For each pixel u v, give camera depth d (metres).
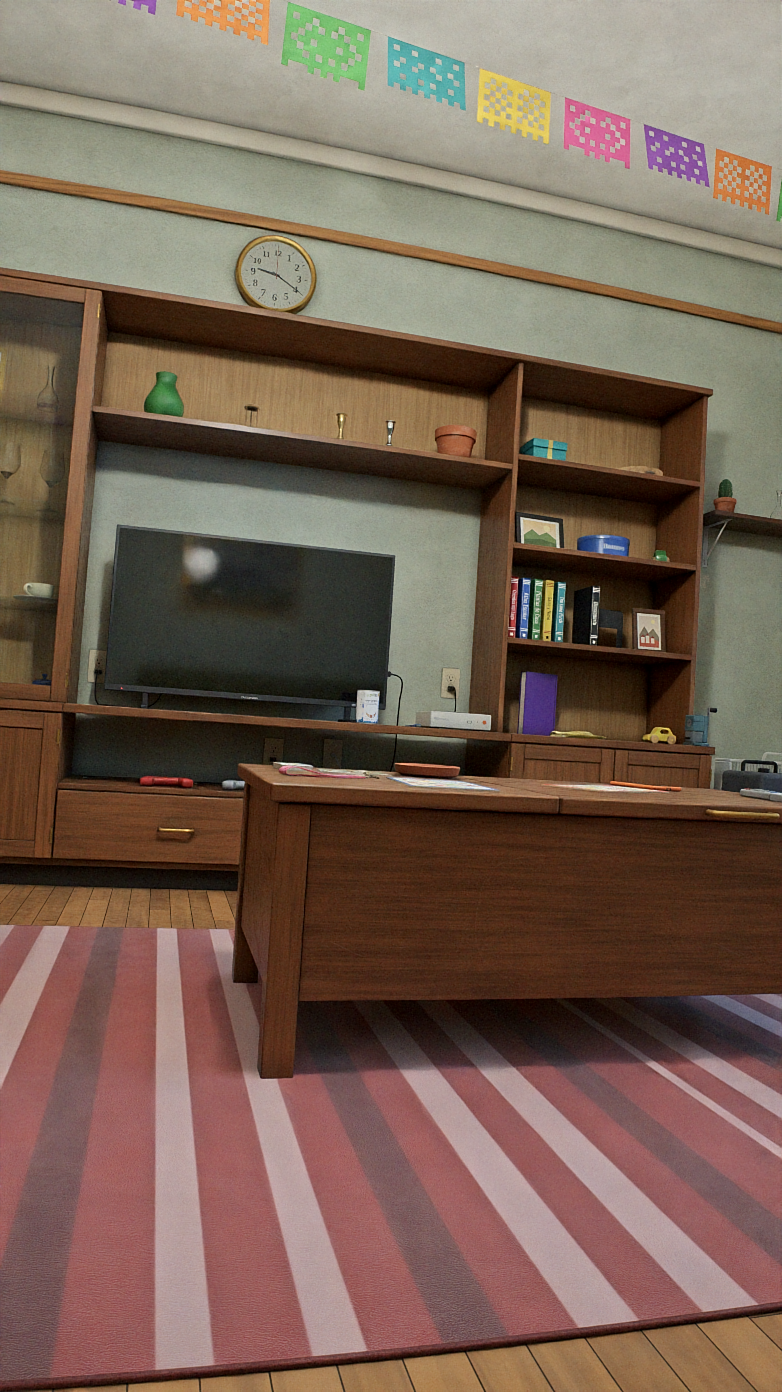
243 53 2.919
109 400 3.189
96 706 2.735
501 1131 1.212
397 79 2.450
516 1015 1.740
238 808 2.835
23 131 3.140
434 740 3.472
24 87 3.114
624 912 1.499
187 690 3.044
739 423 3.825
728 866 1.548
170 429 3.020
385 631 3.213
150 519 3.229
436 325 3.502
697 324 3.785
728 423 3.812
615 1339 0.793
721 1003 1.904
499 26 2.734
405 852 1.410
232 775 3.285
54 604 3.134
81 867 2.774
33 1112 1.167
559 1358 0.764
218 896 2.773
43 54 2.960
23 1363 0.702
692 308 3.758
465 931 1.431
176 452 3.255
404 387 3.454
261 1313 0.793
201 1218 0.944
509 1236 0.948
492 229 3.566
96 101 3.174
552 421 3.601
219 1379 0.712
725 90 2.932
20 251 3.133
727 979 1.545
